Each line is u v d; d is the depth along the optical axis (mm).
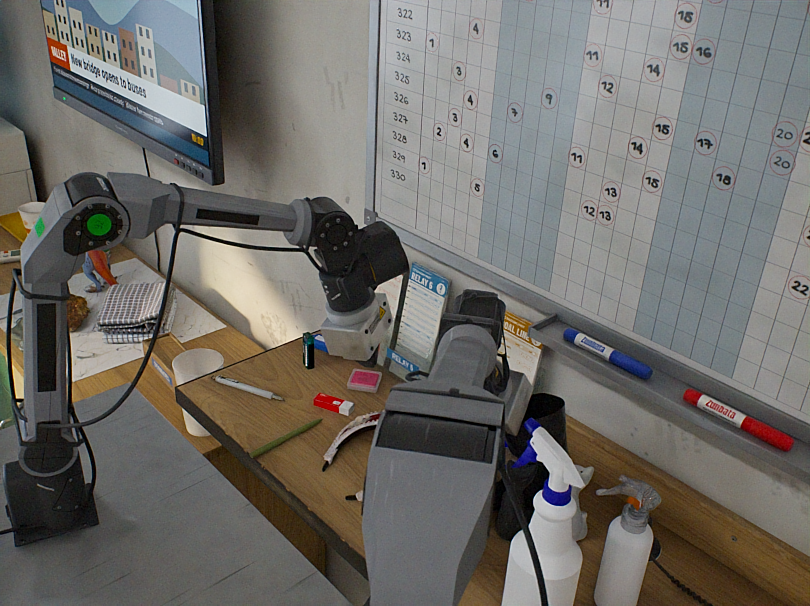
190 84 1420
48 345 867
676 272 936
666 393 950
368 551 503
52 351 872
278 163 1529
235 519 1003
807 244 813
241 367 1347
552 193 1038
